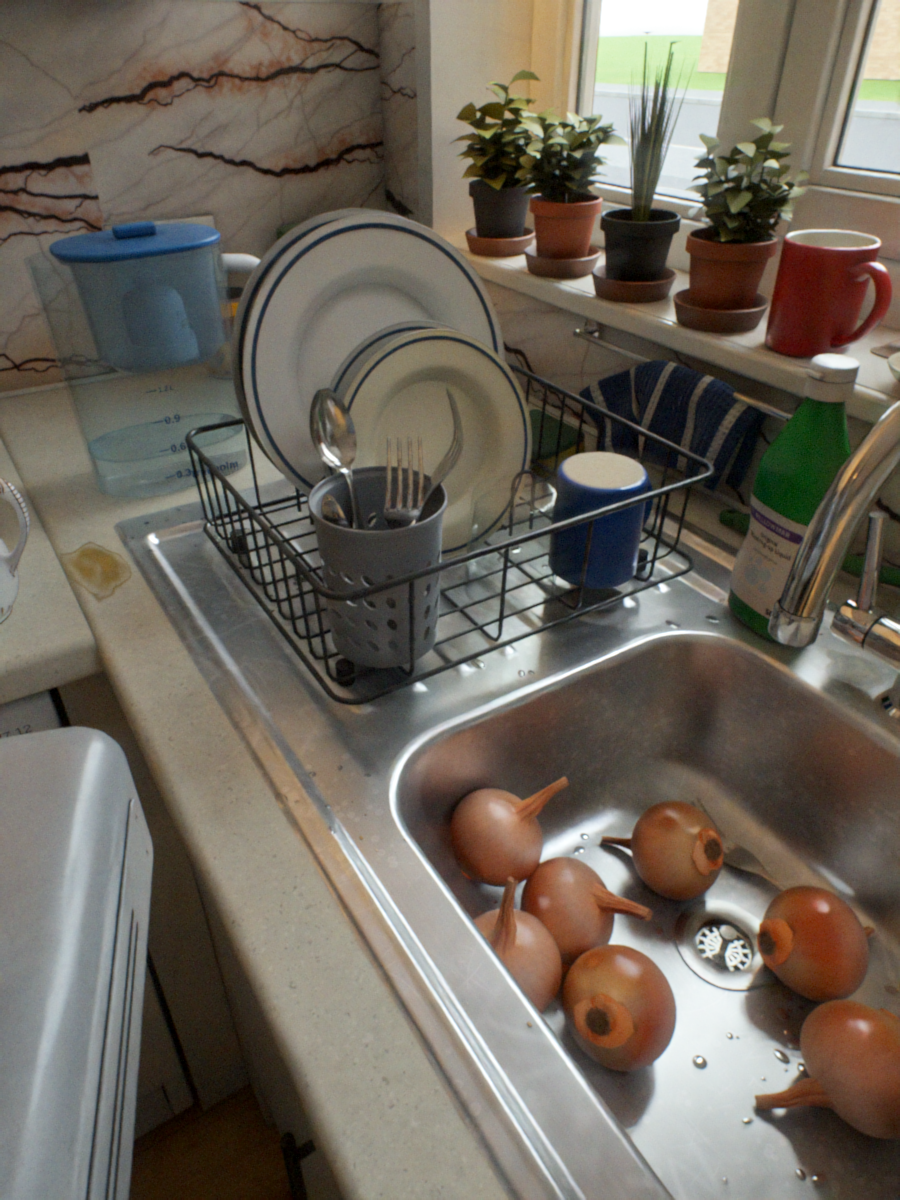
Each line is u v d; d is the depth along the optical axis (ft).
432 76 3.611
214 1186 3.828
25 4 3.153
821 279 2.385
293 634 2.324
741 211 2.588
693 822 2.108
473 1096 1.293
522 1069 1.347
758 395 2.652
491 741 2.086
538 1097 1.313
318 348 2.472
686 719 2.442
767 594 2.206
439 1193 1.198
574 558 2.334
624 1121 1.750
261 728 1.959
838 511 1.336
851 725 2.035
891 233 2.697
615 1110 1.767
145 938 1.081
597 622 2.374
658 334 2.874
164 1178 3.857
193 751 1.915
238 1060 4.038
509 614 2.254
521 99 3.343
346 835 1.729
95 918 0.891
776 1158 1.699
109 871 0.955
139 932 1.031
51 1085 0.737
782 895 1.982
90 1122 0.765
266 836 1.714
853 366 1.895
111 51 3.353
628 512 2.245
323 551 1.940
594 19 3.677
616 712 2.328
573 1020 1.789
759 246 2.597
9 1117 0.704
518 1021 1.411
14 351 3.669
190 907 3.346
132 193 3.620
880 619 2.016
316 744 1.950
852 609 2.056
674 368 2.773
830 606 2.365
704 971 2.024
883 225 2.710
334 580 1.958
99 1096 0.796
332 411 2.055
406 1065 1.340
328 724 2.007
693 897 2.115
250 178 3.842
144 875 1.102
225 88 3.621
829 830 2.182
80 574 2.534
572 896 1.943
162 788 1.855
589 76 3.793
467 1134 1.259
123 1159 0.838
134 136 3.526
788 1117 1.761
